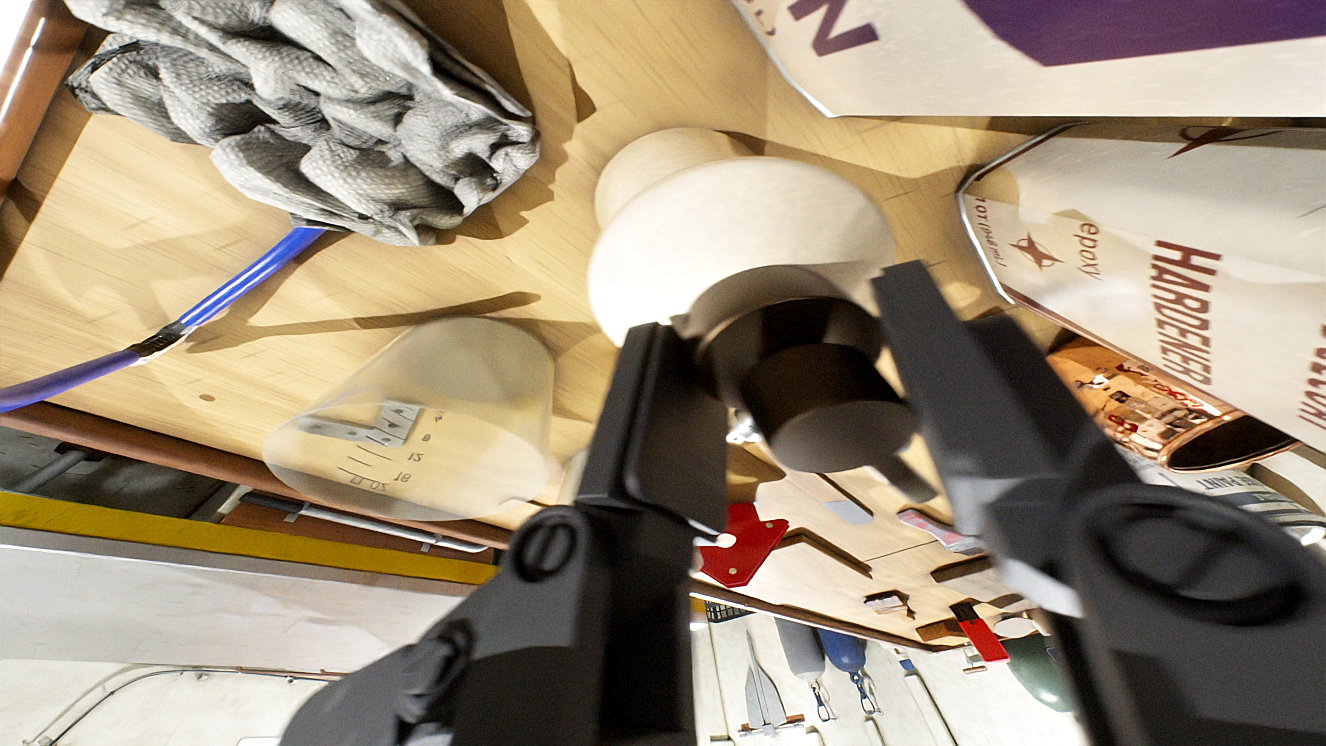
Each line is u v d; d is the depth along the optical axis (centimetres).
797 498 40.6
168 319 21.2
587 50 15.0
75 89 12.5
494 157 15.9
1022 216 17.0
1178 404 21.4
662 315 8.3
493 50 14.8
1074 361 26.2
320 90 13.0
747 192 7.4
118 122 15.4
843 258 7.8
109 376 23.4
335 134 14.4
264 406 26.0
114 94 12.7
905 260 22.5
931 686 212.8
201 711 123.7
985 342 5.1
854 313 6.2
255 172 13.3
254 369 23.9
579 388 27.3
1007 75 8.0
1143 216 12.9
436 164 14.9
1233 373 13.9
